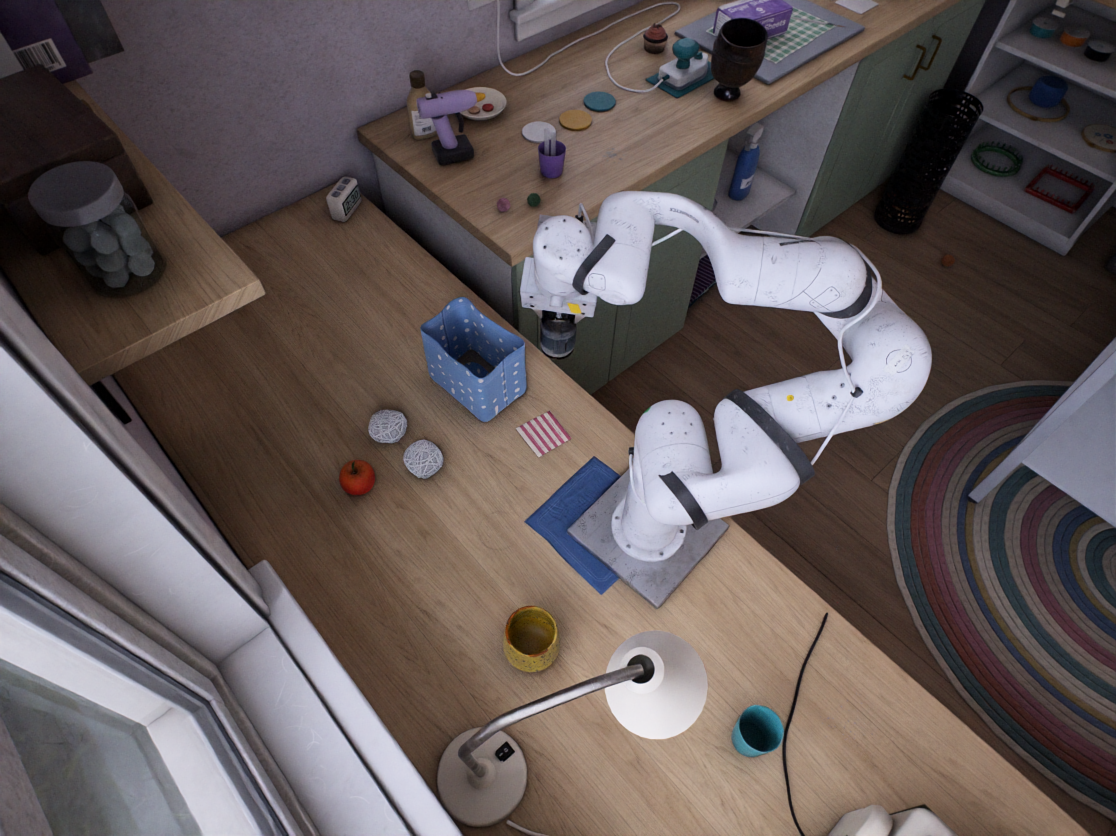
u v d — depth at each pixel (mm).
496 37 1801
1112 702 1800
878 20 2025
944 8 2126
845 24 1985
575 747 1026
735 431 907
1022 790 1005
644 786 999
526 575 1174
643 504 1016
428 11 1627
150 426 1329
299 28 1454
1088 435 1989
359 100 1651
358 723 823
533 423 1345
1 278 709
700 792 996
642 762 1017
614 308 1931
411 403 1369
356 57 1578
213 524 1206
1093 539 2055
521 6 1774
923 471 2174
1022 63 2852
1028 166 2887
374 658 1093
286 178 1650
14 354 470
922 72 2354
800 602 1156
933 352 2456
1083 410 2039
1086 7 2617
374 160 1757
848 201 2664
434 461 1251
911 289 2628
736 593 1163
